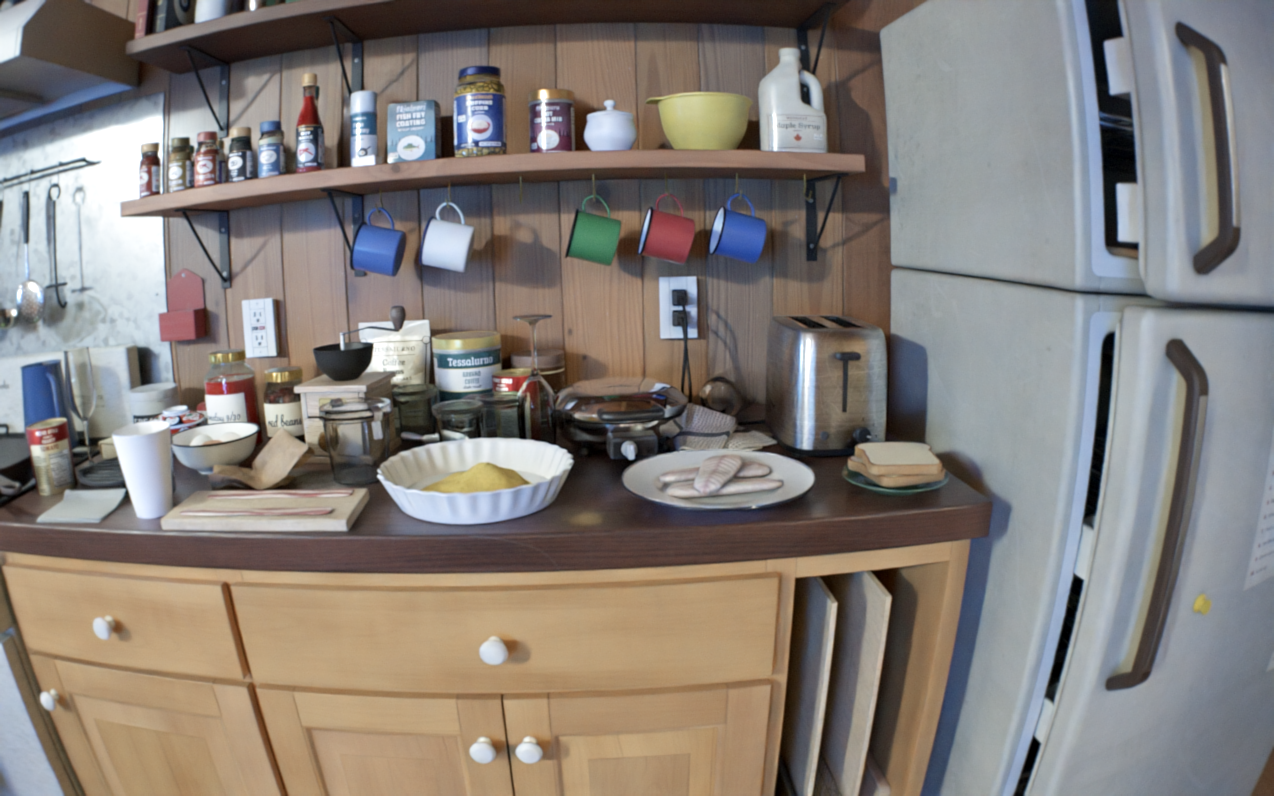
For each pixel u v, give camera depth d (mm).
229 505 916
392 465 1012
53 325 1407
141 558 861
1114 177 1306
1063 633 1391
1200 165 586
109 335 1421
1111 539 719
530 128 1288
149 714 927
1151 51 568
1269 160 612
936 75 1079
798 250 1461
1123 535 703
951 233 1107
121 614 884
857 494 960
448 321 1461
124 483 1011
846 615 1150
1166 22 549
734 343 1493
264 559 867
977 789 974
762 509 926
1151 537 707
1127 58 617
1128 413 691
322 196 1347
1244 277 628
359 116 1262
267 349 1428
